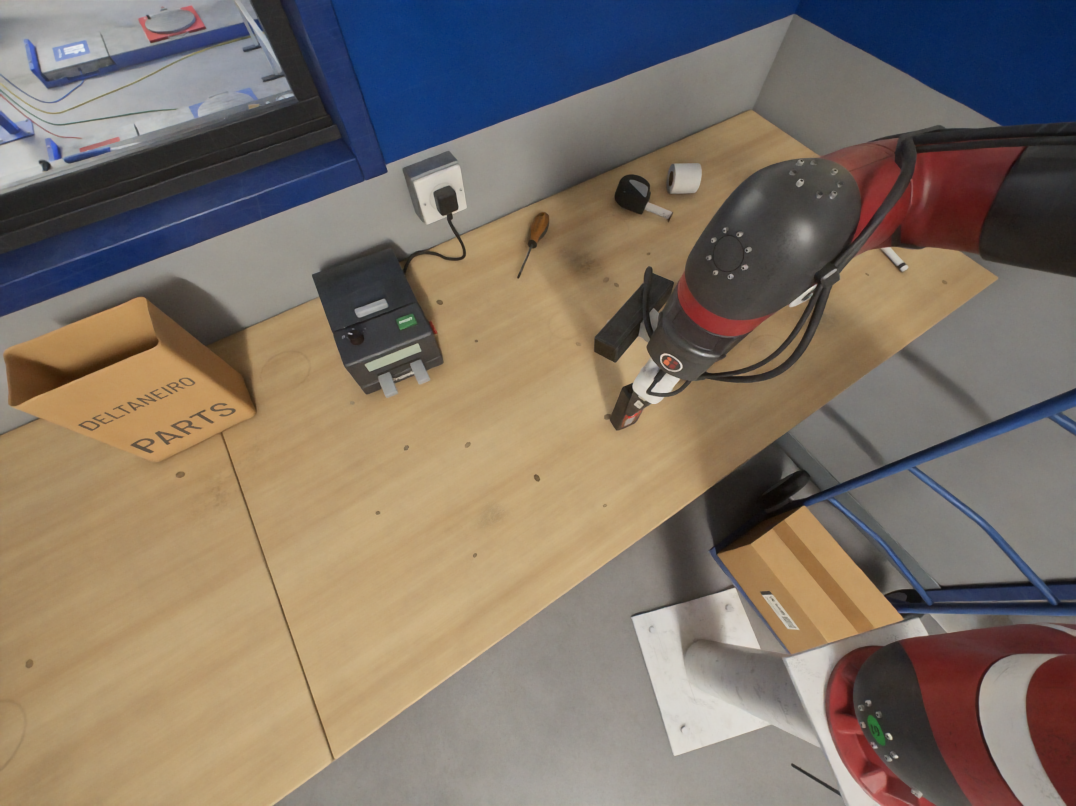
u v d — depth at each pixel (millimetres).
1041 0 646
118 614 555
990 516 1089
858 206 283
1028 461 958
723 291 327
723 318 353
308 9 483
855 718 599
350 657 536
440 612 559
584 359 738
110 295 605
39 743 494
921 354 1038
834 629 1117
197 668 529
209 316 711
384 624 553
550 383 716
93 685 520
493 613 560
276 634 546
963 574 1235
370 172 663
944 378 1021
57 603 560
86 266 553
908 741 321
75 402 502
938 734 296
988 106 745
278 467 646
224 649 538
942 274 835
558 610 1369
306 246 711
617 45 744
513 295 800
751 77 999
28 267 532
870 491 1372
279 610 559
